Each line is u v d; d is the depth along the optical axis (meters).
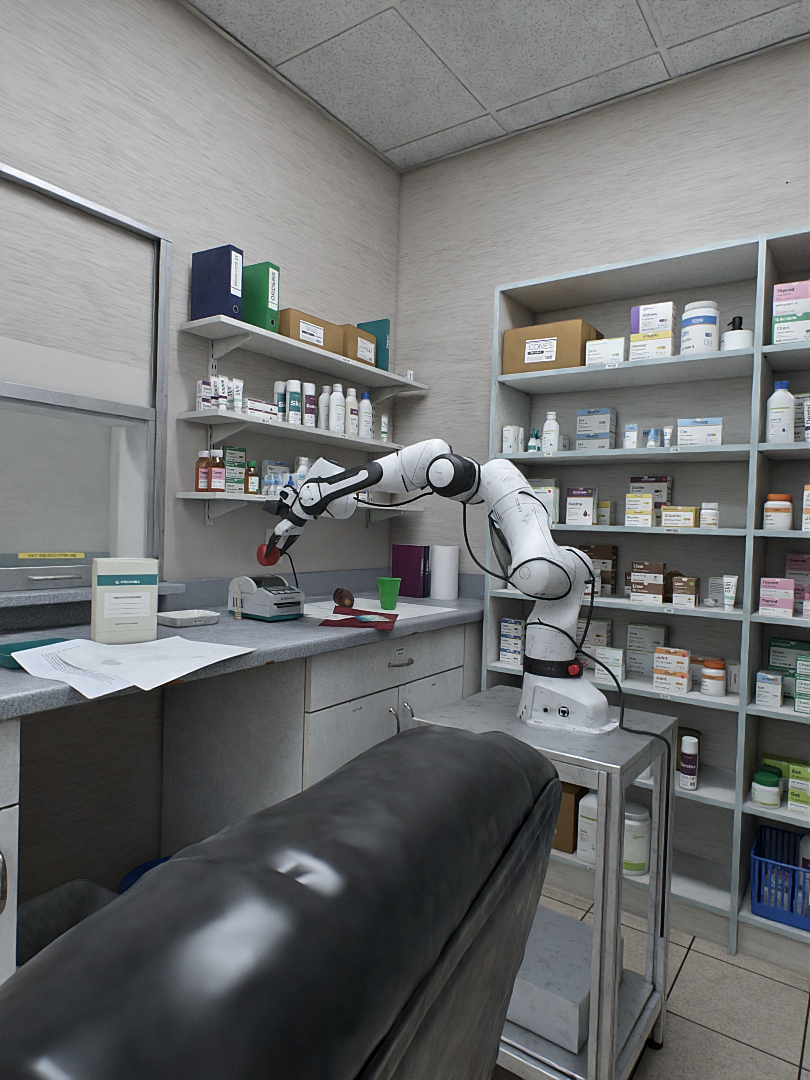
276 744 1.763
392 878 0.221
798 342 1.813
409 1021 0.206
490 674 2.379
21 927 1.468
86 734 1.852
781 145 2.106
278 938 0.176
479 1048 0.339
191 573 2.118
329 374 2.588
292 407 2.219
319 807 0.251
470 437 2.744
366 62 2.230
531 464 2.509
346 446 2.639
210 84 2.105
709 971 1.829
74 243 1.772
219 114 2.138
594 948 1.242
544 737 1.373
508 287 2.302
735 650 2.166
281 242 2.378
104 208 1.799
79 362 1.796
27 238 1.675
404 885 0.222
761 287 1.860
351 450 2.740
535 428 2.562
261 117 2.281
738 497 2.160
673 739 1.524
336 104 2.459
